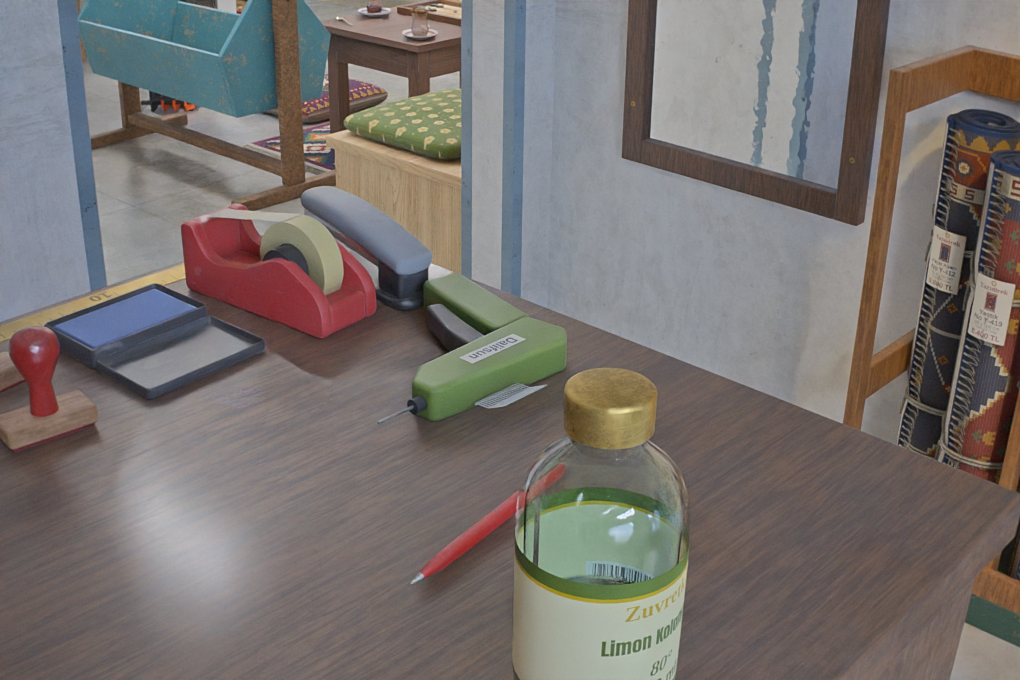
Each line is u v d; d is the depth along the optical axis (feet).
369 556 2.197
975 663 6.364
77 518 2.280
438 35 12.977
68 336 2.843
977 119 6.440
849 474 2.450
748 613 2.061
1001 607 6.475
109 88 16.511
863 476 2.443
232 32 11.639
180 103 15.333
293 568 2.161
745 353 8.414
